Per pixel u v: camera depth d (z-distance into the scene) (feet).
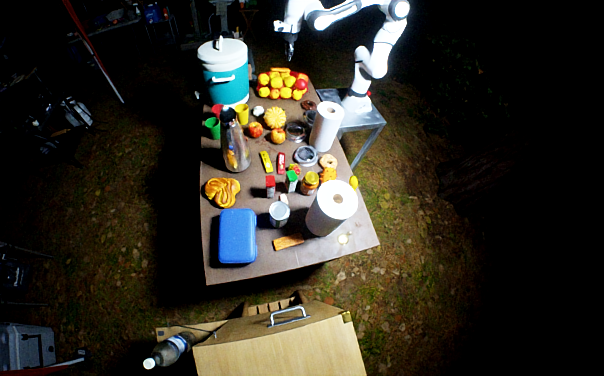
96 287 3.657
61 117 5.966
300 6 2.072
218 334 1.536
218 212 2.538
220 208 2.569
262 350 1.251
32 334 1.958
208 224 2.440
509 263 5.857
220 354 1.182
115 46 9.410
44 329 2.406
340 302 4.702
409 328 4.506
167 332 2.068
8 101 2.200
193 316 3.982
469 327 4.578
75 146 4.695
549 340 4.159
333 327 1.405
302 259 2.425
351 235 2.670
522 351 4.081
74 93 6.813
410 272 5.312
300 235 2.519
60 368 1.836
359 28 15.108
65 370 2.278
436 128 8.017
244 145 2.497
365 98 3.773
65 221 4.170
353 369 1.248
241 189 2.747
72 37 5.556
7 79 3.086
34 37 7.216
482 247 6.084
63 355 2.463
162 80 7.778
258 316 2.262
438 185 7.131
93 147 5.568
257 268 2.290
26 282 2.279
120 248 4.319
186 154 6.053
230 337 1.388
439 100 9.112
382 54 2.775
